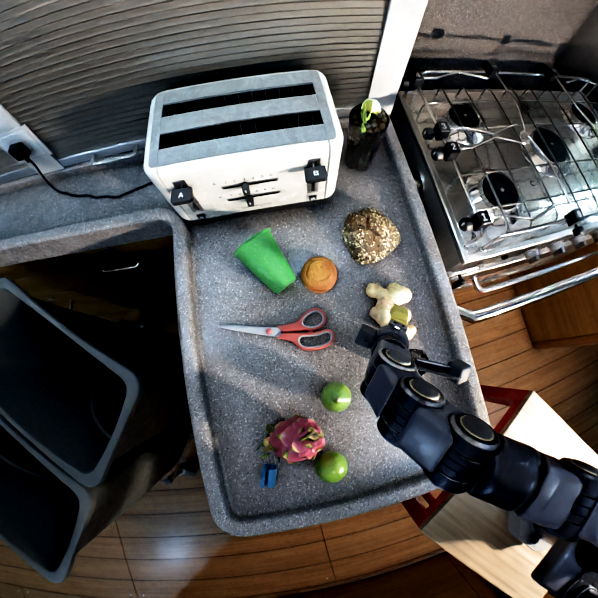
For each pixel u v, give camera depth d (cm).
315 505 43.0
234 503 42.3
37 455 42.0
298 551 100.6
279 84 51.3
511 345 147.8
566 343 124.4
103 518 48.8
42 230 54.6
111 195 62.7
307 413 50.3
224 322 55.2
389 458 48.1
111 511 52.4
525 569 41.7
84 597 72.6
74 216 59.6
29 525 39.4
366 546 103.9
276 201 59.2
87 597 73.0
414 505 54.7
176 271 55.0
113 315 133.9
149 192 63.9
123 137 60.2
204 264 59.1
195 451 114.7
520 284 154.2
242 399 50.1
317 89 51.5
